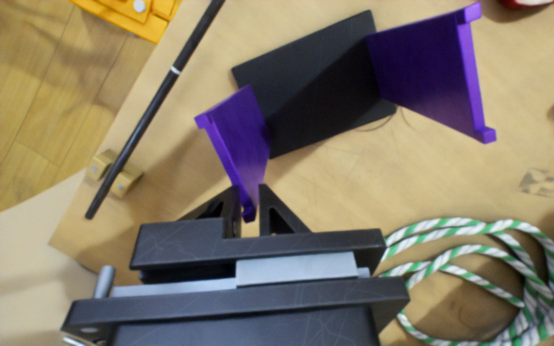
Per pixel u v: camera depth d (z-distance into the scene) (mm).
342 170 323
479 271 365
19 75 1084
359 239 100
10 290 328
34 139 1171
